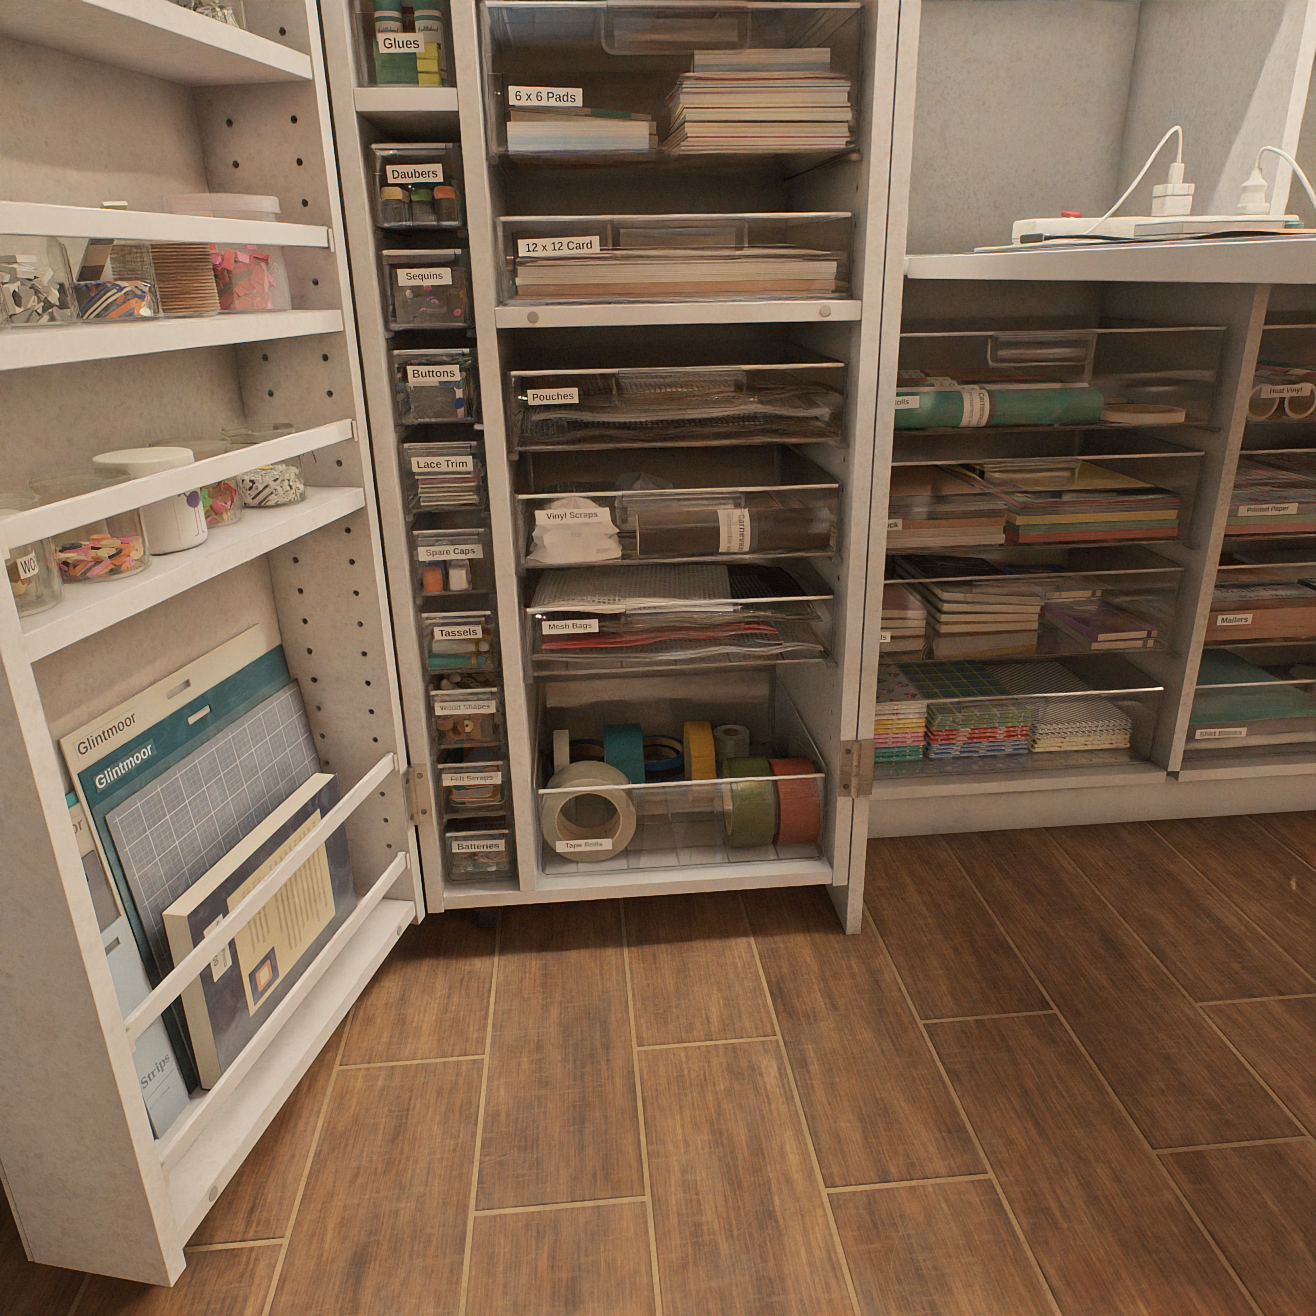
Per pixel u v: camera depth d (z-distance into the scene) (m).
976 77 1.383
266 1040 0.837
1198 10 1.247
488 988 1.128
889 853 1.375
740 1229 0.839
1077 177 1.440
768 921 1.236
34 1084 0.672
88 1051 0.651
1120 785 1.418
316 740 1.062
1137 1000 1.092
